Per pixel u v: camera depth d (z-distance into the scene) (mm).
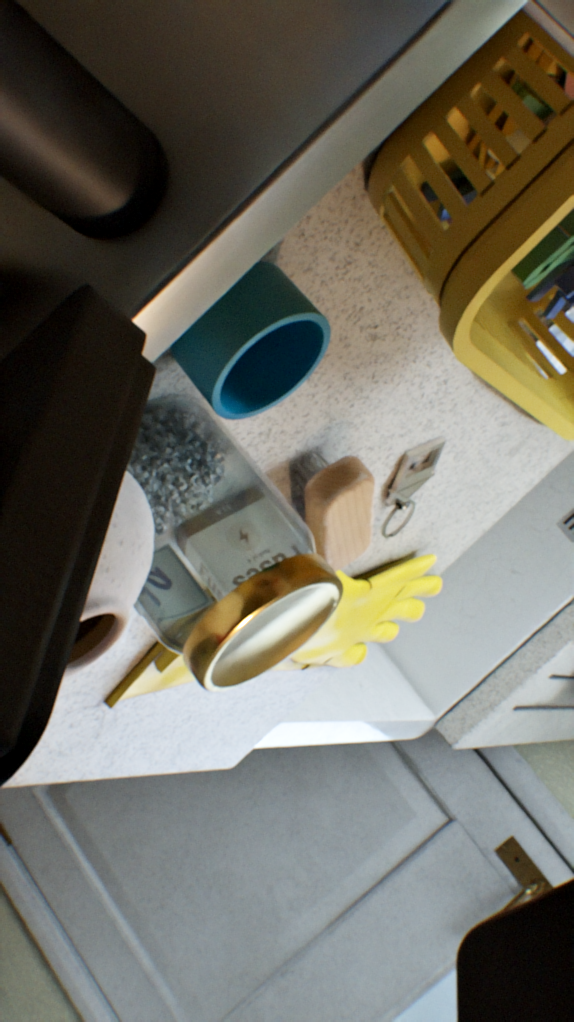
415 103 255
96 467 78
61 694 753
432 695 1575
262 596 527
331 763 2469
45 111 216
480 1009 125
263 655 569
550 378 691
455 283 497
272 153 246
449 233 505
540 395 624
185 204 251
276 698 1002
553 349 701
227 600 528
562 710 1803
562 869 2262
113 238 254
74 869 2668
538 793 2280
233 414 545
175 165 252
